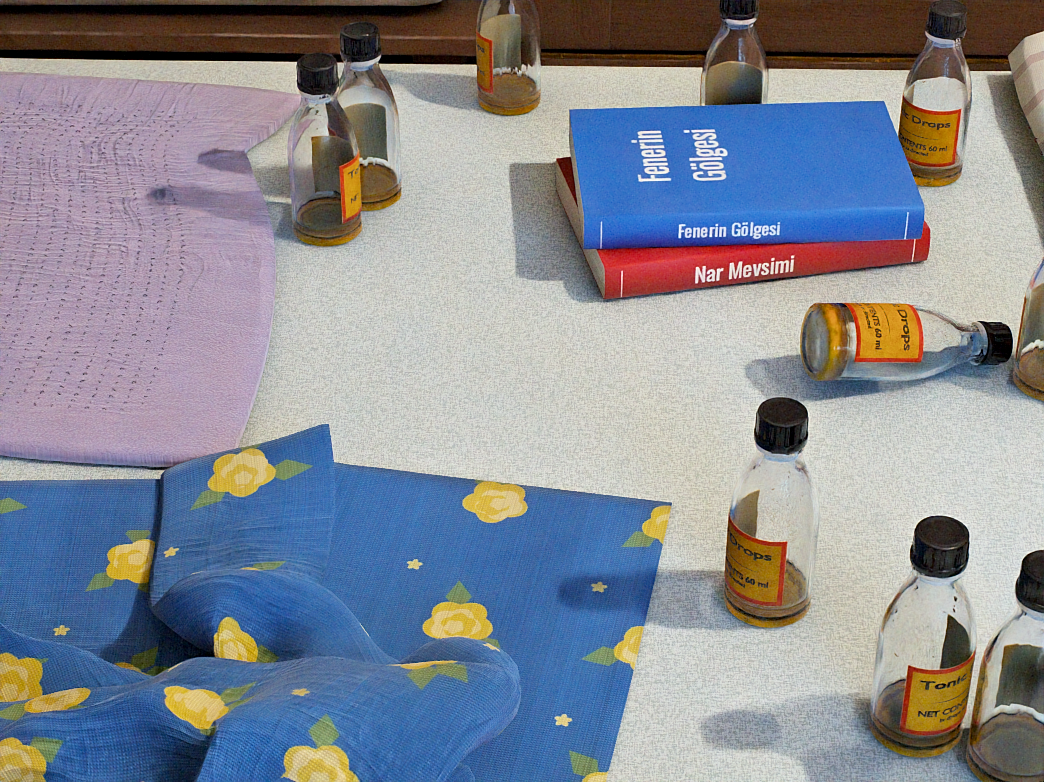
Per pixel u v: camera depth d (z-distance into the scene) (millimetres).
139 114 1377
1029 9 2526
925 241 1236
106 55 2778
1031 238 1270
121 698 889
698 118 1293
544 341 1187
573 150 1275
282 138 1367
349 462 1100
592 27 2560
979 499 1074
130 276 1227
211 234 1259
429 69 1446
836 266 1234
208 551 1030
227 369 1150
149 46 2518
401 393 1148
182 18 2539
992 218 1288
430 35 2502
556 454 1105
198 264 1234
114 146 1346
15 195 1299
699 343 1185
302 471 1067
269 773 846
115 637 993
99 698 939
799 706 957
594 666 976
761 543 969
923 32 2548
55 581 1024
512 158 1345
